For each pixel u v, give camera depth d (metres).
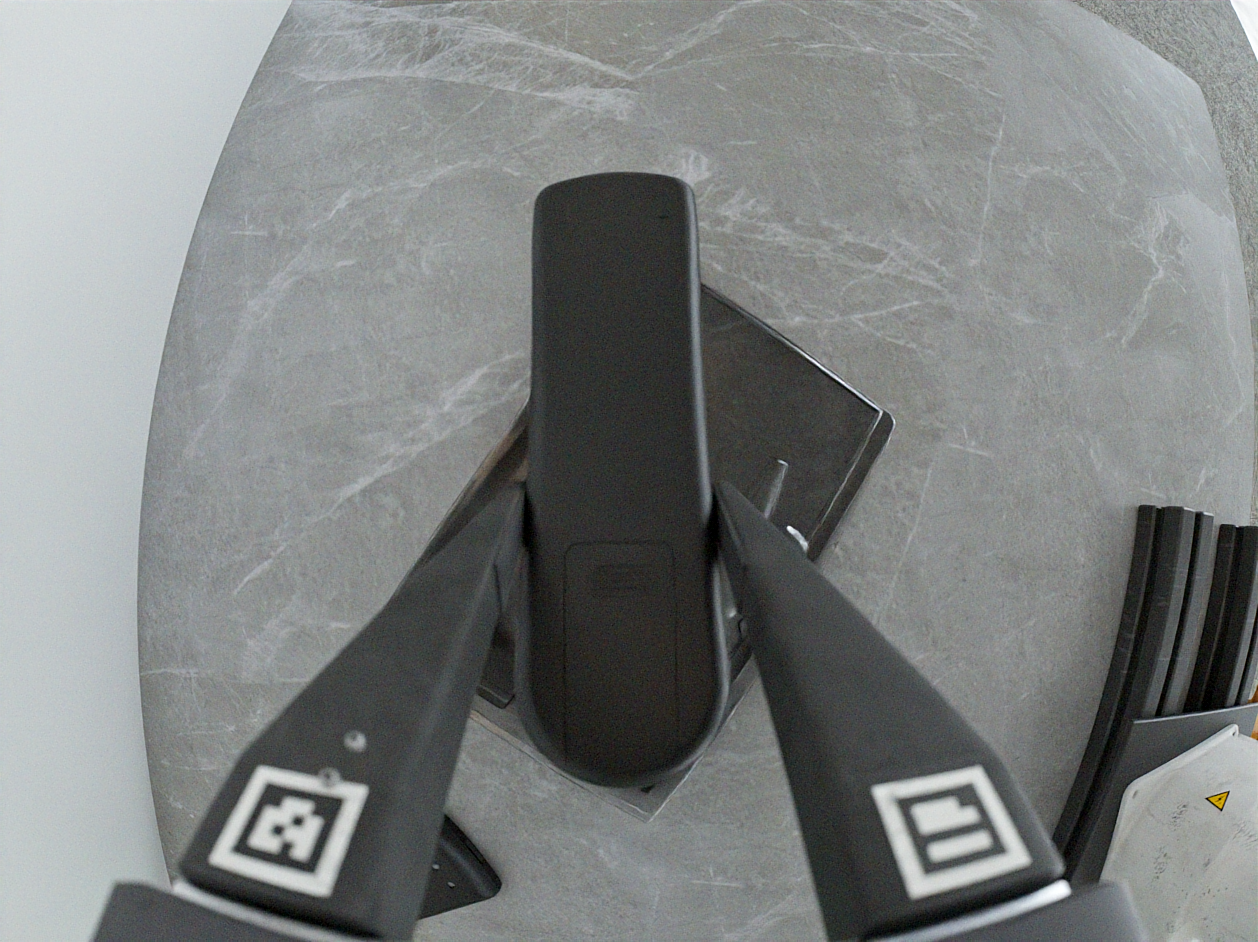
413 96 0.277
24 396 0.176
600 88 0.275
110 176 0.197
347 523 0.273
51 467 0.200
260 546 0.273
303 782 0.066
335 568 0.273
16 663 0.173
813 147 0.273
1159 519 0.249
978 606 0.267
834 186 0.272
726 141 0.273
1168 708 0.223
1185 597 0.229
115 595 0.254
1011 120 0.271
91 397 0.224
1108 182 0.269
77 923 0.169
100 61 0.158
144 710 0.273
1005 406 0.268
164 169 0.235
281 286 0.276
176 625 0.274
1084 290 0.269
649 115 0.274
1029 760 0.264
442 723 0.086
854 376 0.270
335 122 0.277
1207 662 0.249
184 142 0.243
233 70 0.258
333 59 0.279
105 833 0.218
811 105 0.273
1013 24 0.272
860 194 0.272
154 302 0.260
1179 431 0.266
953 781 0.065
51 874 0.163
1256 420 1.064
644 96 0.275
